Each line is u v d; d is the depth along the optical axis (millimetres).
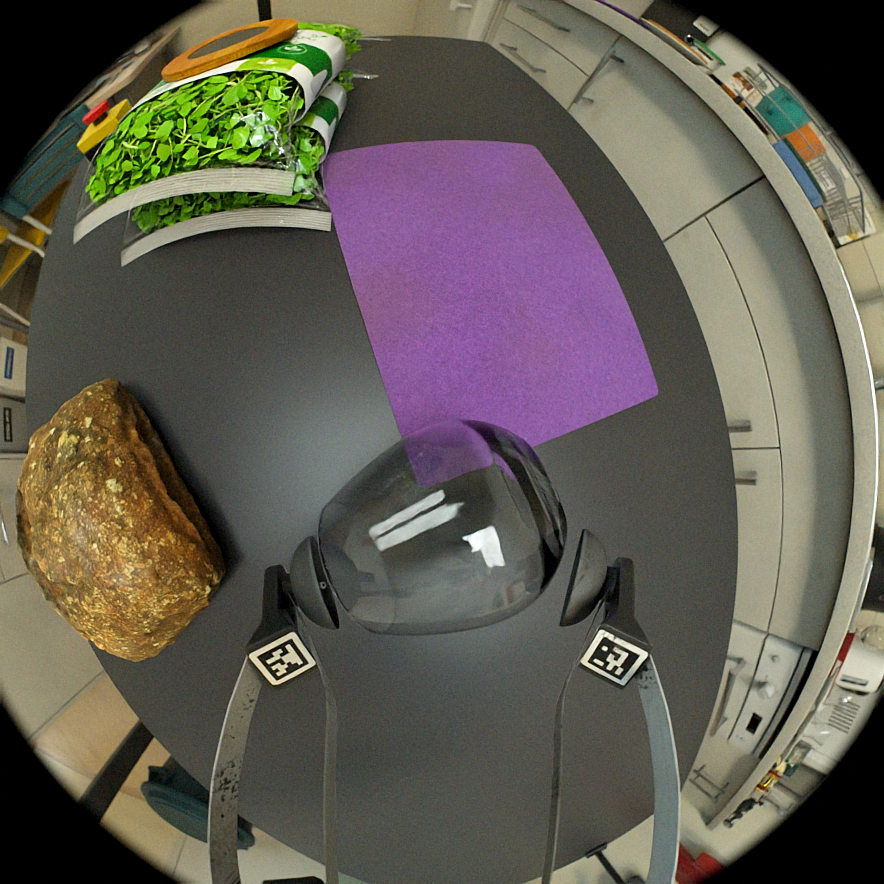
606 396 213
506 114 211
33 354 112
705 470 242
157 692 138
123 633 87
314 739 166
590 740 217
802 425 253
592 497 211
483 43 217
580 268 213
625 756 232
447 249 191
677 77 138
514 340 198
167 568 107
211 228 158
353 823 164
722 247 291
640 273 231
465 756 190
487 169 200
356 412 180
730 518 255
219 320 162
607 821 242
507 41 318
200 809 307
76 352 131
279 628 80
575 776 216
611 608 91
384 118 185
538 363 202
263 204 159
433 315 188
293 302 173
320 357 176
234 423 165
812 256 137
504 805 198
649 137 277
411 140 189
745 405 356
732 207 231
